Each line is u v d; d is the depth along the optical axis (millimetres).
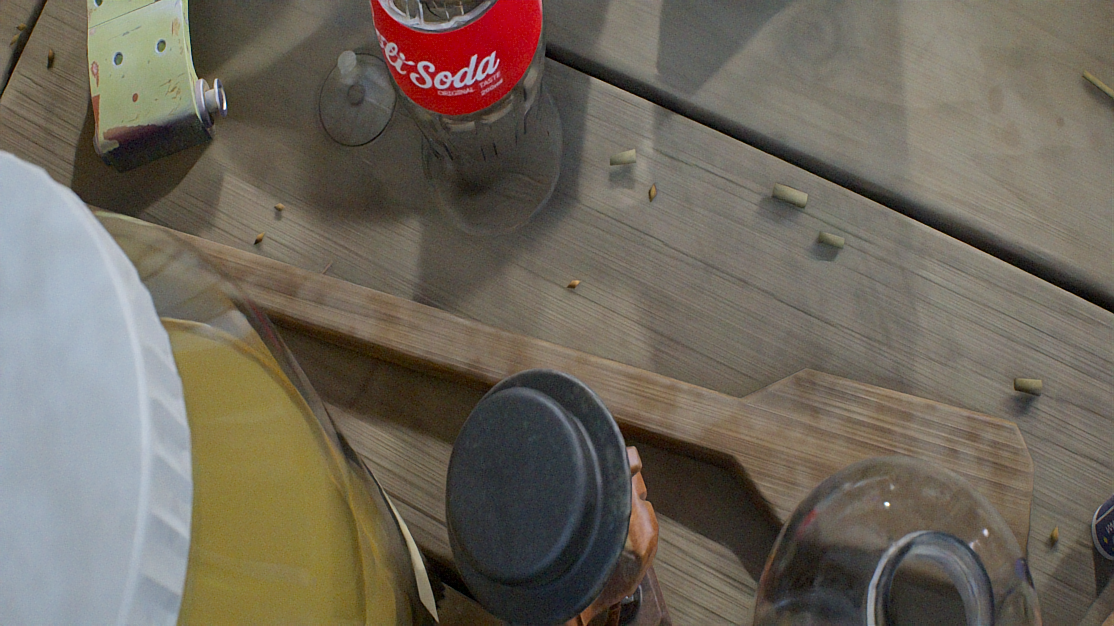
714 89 419
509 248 411
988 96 404
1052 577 352
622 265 404
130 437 149
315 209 426
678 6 431
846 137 407
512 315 404
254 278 409
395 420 398
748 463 366
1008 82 404
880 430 363
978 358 377
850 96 411
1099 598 348
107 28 427
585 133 421
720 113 417
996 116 401
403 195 423
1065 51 405
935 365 378
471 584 262
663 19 430
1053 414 367
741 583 366
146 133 420
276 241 425
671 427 373
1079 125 396
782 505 360
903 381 378
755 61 420
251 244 426
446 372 391
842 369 382
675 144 415
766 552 368
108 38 425
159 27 423
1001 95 403
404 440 396
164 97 419
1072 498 358
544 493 245
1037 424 367
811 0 425
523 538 244
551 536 242
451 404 397
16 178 164
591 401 260
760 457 366
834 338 386
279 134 438
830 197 401
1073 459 362
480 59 323
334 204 426
